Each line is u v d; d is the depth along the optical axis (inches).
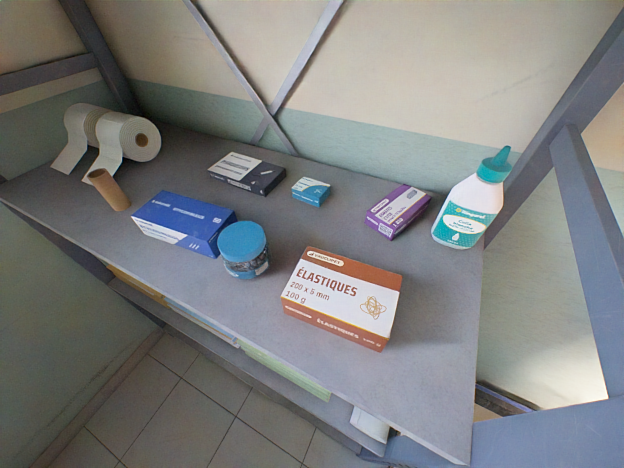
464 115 15.43
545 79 12.77
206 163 22.61
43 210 18.88
